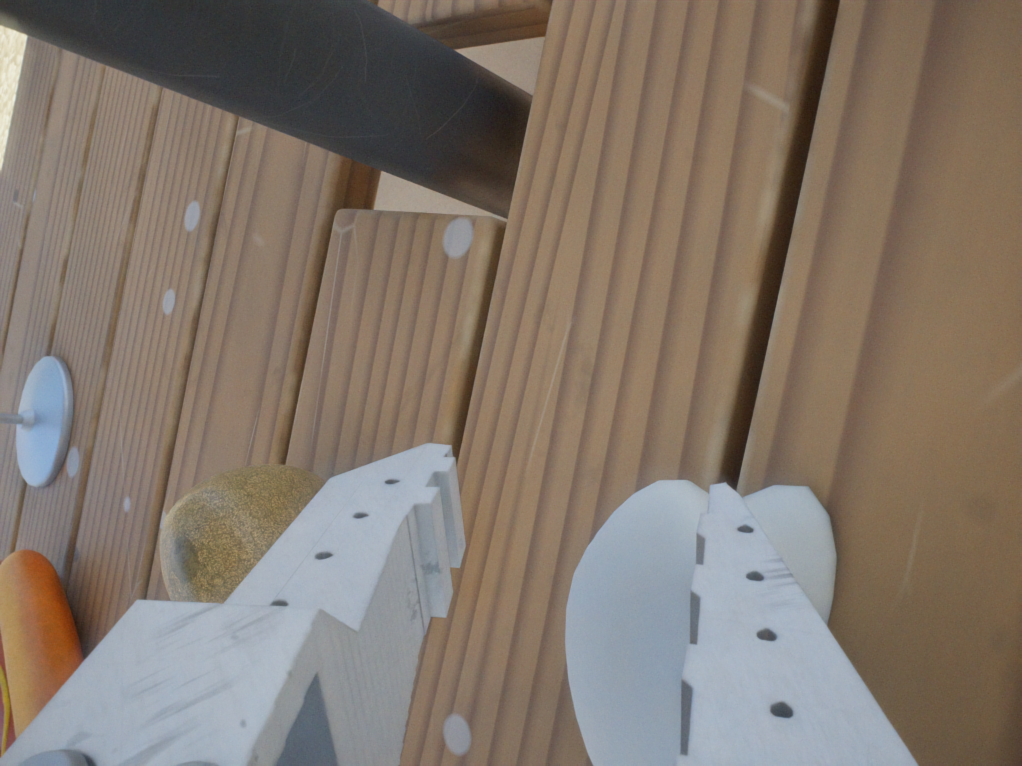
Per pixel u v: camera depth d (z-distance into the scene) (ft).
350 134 0.639
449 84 0.668
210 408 0.925
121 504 1.054
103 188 1.223
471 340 0.665
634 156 0.568
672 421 0.523
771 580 0.276
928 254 0.431
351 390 0.753
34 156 1.470
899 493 0.427
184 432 0.961
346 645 0.240
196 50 0.526
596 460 0.560
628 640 0.392
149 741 0.178
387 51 0.618
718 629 0.252
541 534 0.584
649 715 0.382
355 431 0.742
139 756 0.175
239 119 0.960
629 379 0.549
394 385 0.713
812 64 0.504
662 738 0.376
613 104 0.585
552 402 0.591
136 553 1.009
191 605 0.223
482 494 0.627
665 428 0.526
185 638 0.210
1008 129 0.411
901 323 0.436
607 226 0.576
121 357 1.107
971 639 0.396
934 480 0.416
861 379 0.447
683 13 0.554
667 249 0.541
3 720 0.984
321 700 0.217
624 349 0.555
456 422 0.668
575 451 0.572
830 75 0.479
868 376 0.444
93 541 1.100
